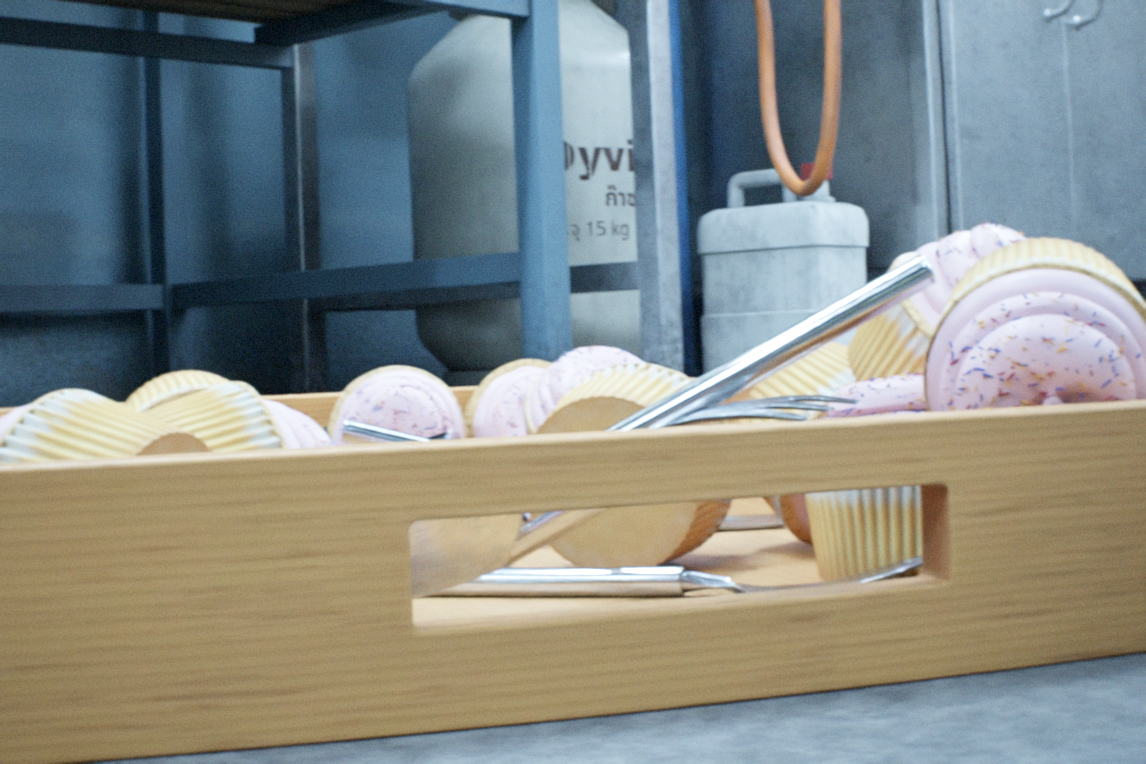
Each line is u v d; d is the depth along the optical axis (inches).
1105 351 16.17
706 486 14.58
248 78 92.11
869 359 20.54
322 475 13.70
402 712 13.88
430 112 81.81
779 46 94.12
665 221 71.60
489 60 79.86
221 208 90.69
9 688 13.03
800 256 85.59
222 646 13.48
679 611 14.52
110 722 13.24
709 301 89.34
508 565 20.62
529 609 18.07
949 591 15.22
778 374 21.84
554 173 68.62
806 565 20.57
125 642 13.27
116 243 85.83
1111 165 102.16
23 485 13.06
